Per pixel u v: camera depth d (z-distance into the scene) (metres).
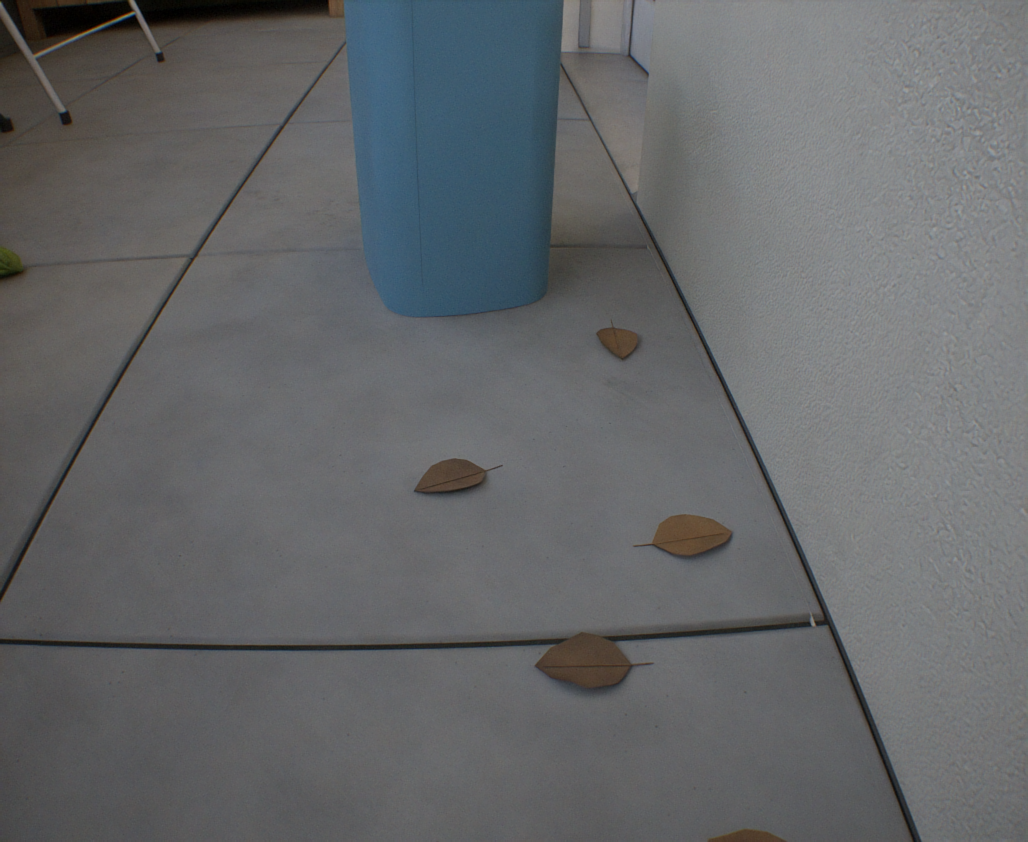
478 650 0.408
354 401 0.582
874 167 0.364
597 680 0.390
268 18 2.114
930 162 0.314
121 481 0.501
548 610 0.432
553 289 0.733
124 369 0.617
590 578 0.451
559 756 0.359
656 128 0.806
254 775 0.343
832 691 0.389
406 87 0.556
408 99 0.562
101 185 0.963
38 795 0.322
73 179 0.987
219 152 1.061
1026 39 0.242
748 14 0.516
